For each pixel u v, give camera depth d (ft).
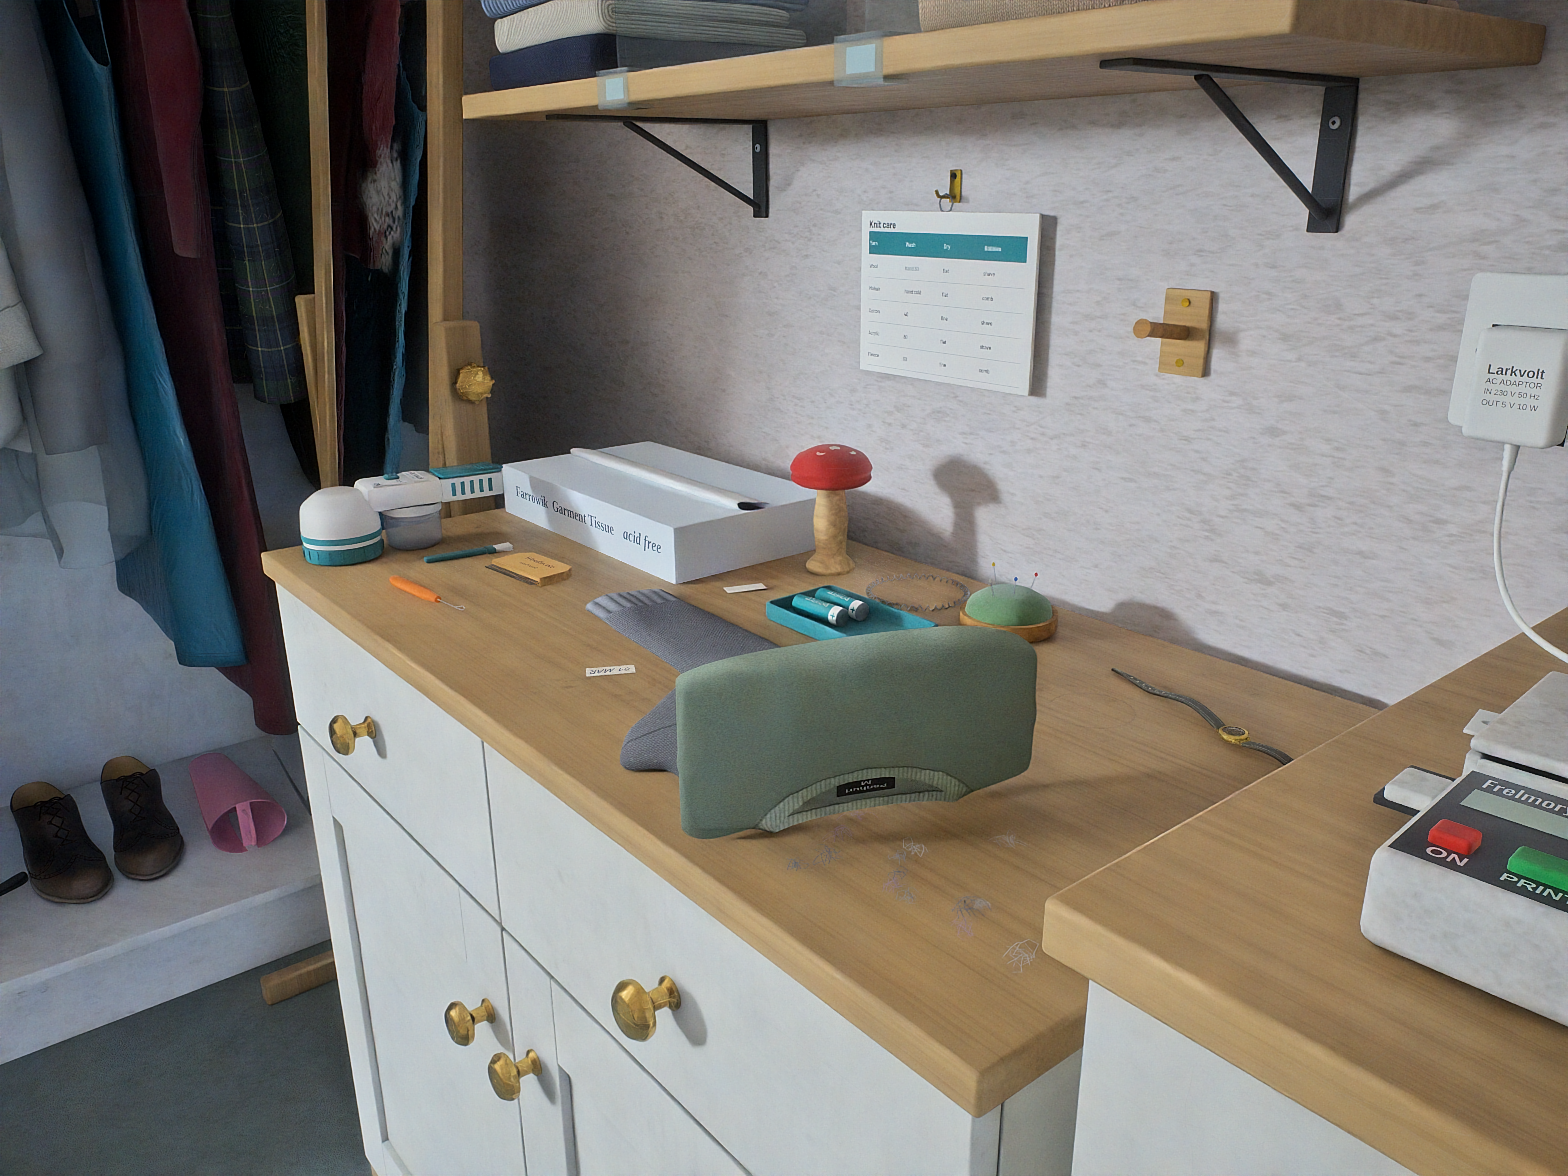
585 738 2.413
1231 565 2.825
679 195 4.219
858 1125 1.772
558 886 2.463
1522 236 2.207
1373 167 2.385
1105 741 2.379
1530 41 2.071
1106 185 2.868
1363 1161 1.094
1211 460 2.807
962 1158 1.591
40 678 6.676
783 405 4.016
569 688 2.653
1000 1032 1.570
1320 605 2.672
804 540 3.599
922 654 2.009
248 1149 4.914
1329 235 2.481
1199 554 2.887
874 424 3.686
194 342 5.517
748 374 4.130
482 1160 3.384
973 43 2.040
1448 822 1.171
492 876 2.753
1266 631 2.791
